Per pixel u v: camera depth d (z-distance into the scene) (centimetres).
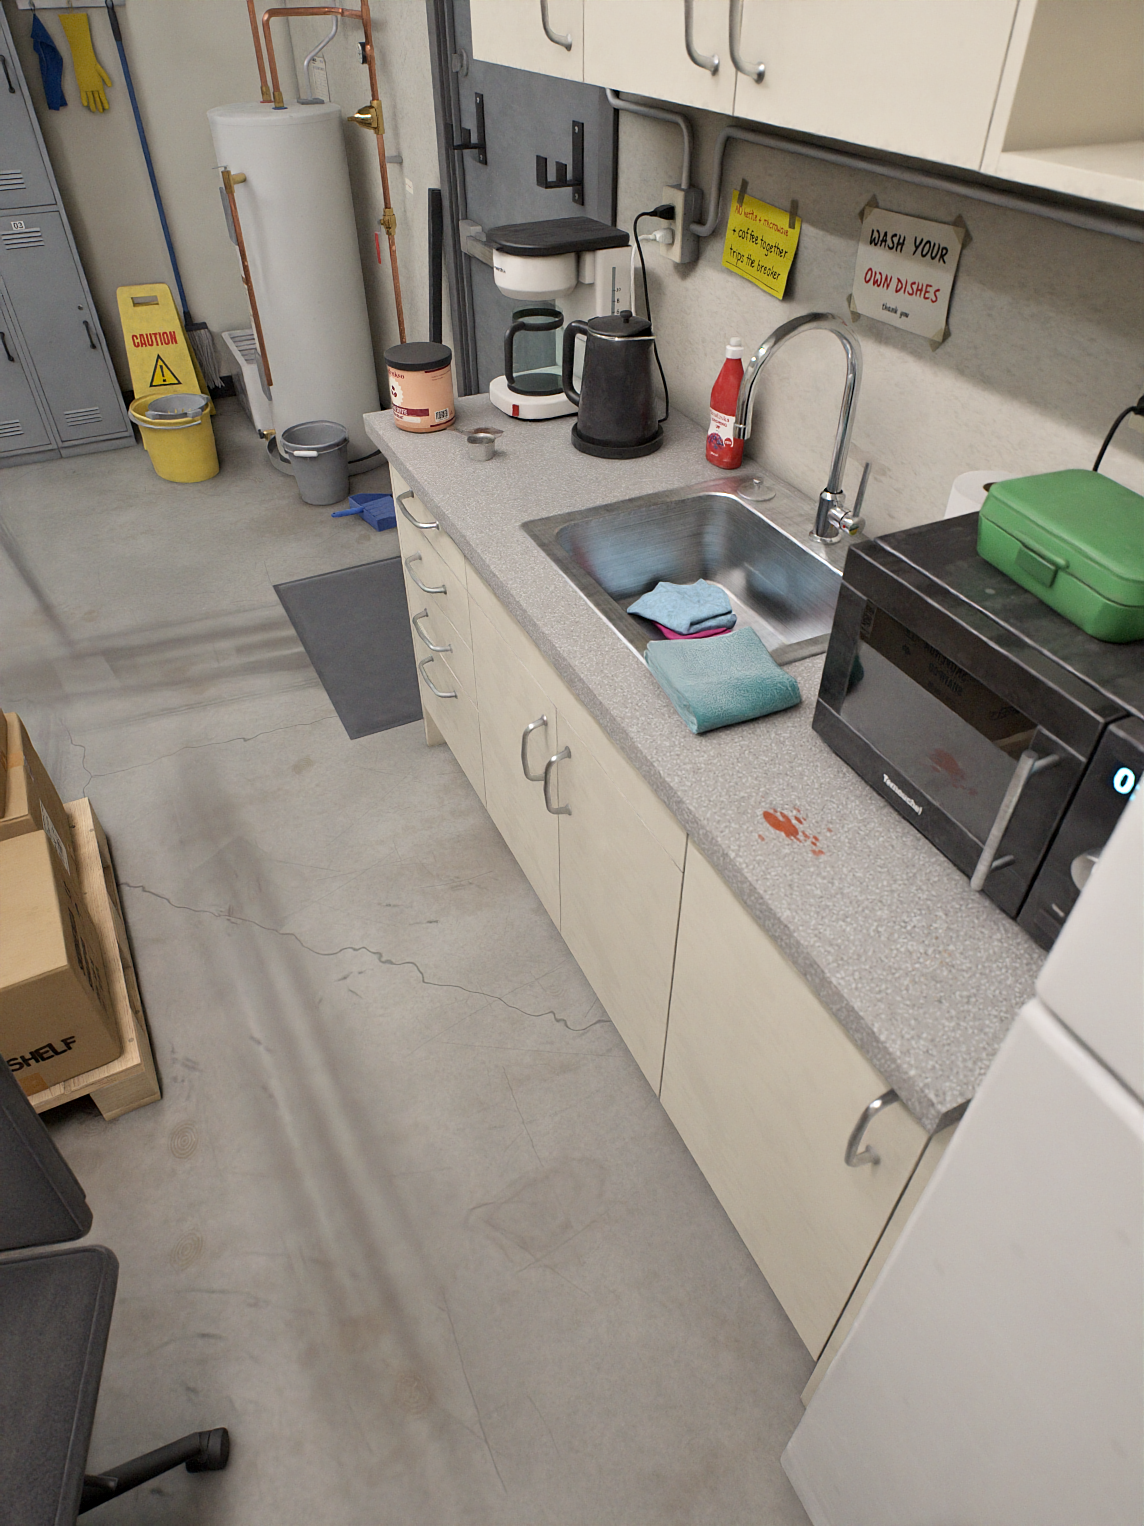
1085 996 54.6
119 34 357.0
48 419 392.0
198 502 370.9
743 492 166.6
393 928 210.4
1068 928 54.5
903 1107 92.2
